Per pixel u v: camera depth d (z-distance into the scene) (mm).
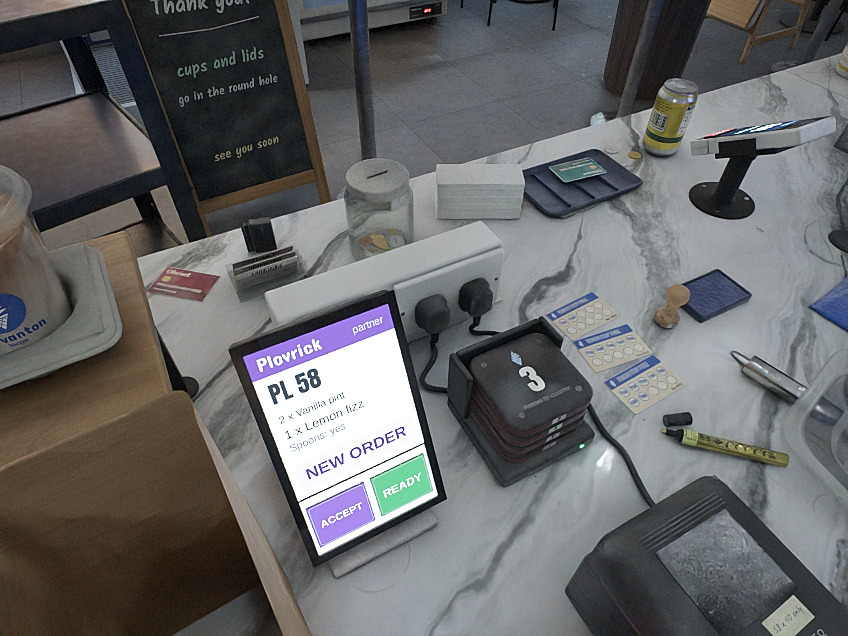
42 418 373
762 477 579
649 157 1008
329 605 493
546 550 527
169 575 412
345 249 827
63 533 320
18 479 277
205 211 2049
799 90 1198
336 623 483
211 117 1915
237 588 487
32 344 367
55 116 1594
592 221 877
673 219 882
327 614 488
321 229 859
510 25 3904
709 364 681
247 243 801
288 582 494
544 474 580
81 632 370
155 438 311
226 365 676
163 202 2441
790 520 548
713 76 3353
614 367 677
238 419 624
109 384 393
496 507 555
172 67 1788
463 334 713
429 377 665
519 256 818
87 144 1489
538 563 518
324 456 460
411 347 697
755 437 612
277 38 1899
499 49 3614
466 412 586
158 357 411
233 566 457
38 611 326
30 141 1498
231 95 1913
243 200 2099
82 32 1134
